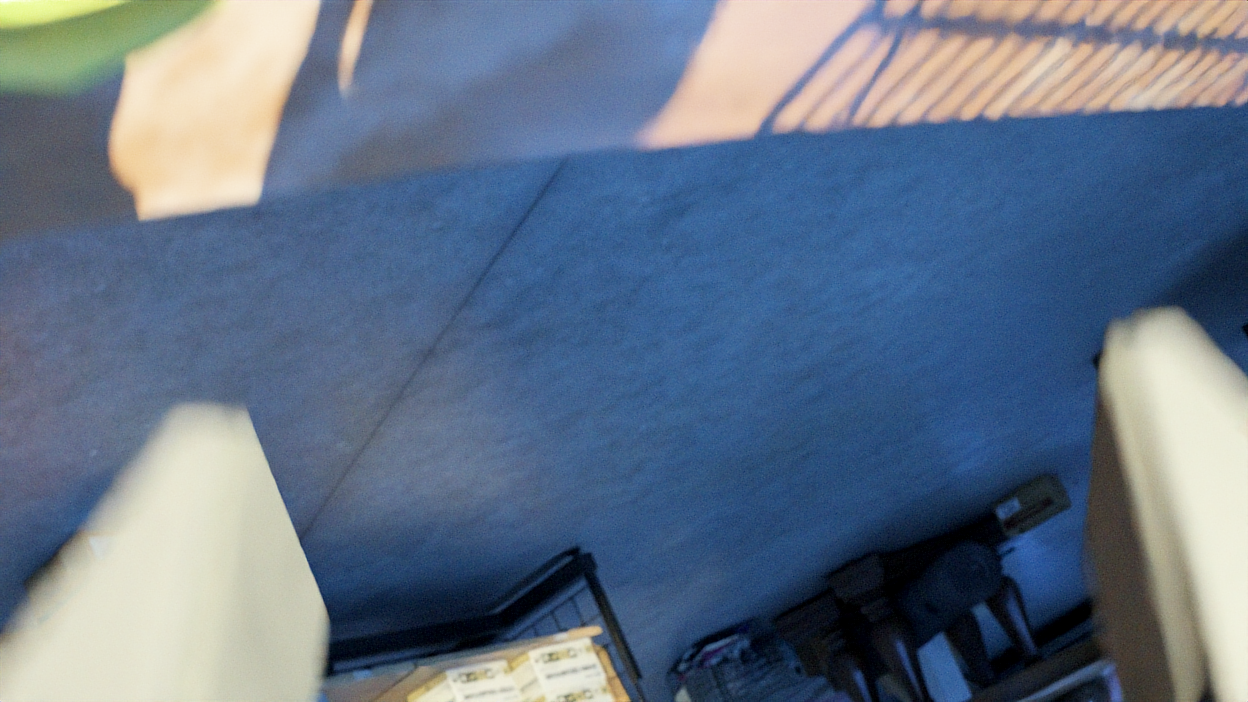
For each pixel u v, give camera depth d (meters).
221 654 0.120
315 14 0.373
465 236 2.581
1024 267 3.849
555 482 3.934
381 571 4.009
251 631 0.127
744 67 0.480
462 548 4.112
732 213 2.908
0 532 2.856
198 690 0.116
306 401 2.915
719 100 0.494
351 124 0.425
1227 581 0.104
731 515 4.910
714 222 2.914
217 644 0.119
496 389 3.238
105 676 0.115
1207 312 4.988
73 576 0.122
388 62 0.404
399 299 2.694
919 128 2.869
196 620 0.119
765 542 5.418
